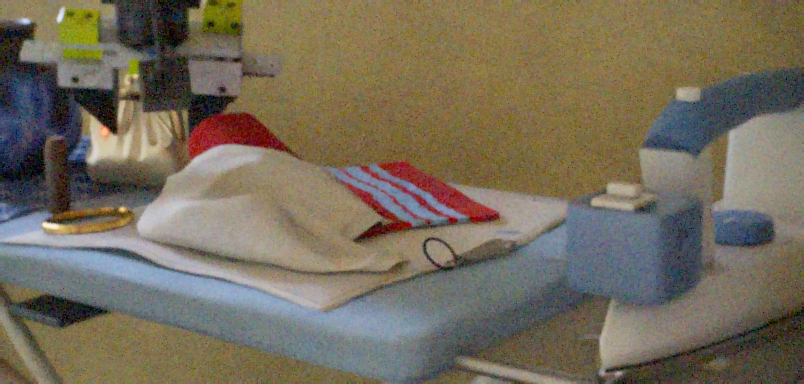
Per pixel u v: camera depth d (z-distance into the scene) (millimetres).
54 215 1033
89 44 1022
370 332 749
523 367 732
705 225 739
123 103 1111
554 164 1126
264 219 869
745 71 1005
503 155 1156
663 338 711
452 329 757
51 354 1614
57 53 1046
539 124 1128
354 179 1091
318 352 768
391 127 1225
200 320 825
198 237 893
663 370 711
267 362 1382
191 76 1048
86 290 891
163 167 1102
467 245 910
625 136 1080
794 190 848
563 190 1125
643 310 706
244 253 873
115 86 1079
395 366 737
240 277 847
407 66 1201
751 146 865
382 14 1207
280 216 876
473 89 1162
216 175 947
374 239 931
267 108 1315
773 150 856
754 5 991
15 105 1137
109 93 1059
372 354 743
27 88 1146
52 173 1024
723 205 881
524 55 1124
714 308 731
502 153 1156
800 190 845
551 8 1099
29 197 1090
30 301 967
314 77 1270
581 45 1089
